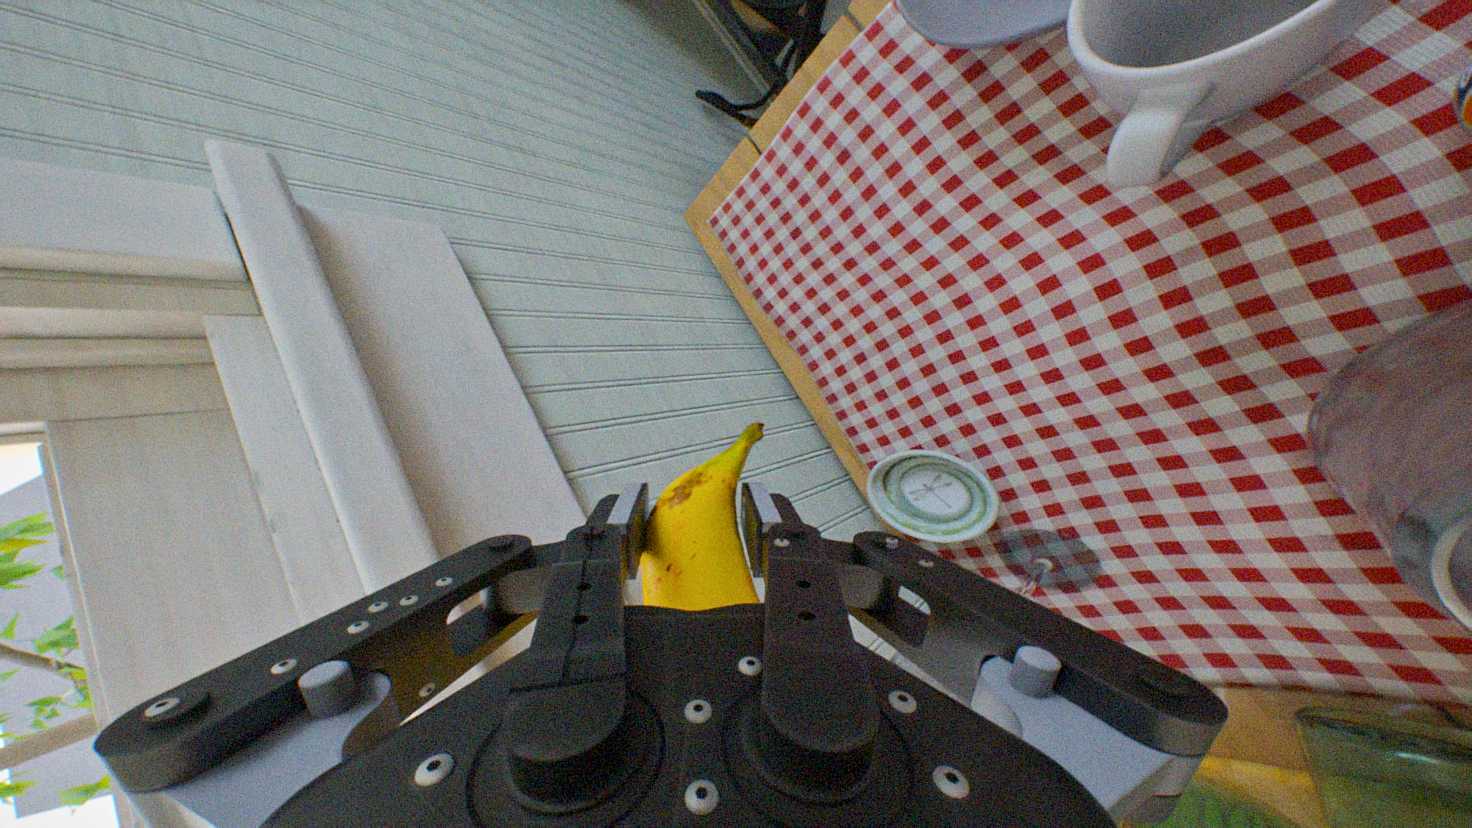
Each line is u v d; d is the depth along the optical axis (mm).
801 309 396
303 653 61
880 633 94
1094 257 252
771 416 424
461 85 413
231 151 219
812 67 337
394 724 63
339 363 199
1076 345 268
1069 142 247
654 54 728
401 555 177
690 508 133
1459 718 205
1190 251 226
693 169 596
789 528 102
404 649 71
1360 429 145
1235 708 260
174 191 220
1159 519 261
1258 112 201
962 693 78
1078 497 287
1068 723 58
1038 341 280
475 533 221
